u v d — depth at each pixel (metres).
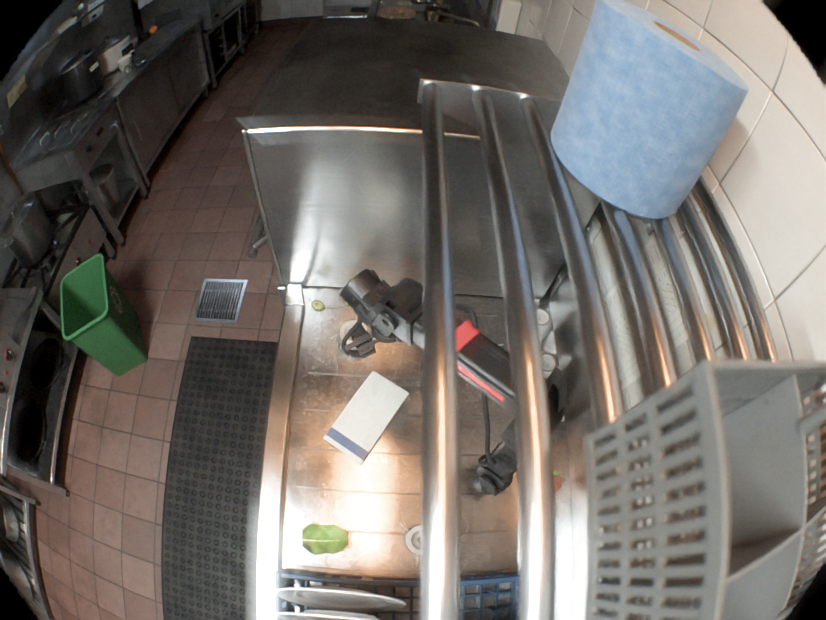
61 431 1.533
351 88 0.712
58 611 0.940
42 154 1.368
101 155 1.972
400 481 0.858
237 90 3.033
